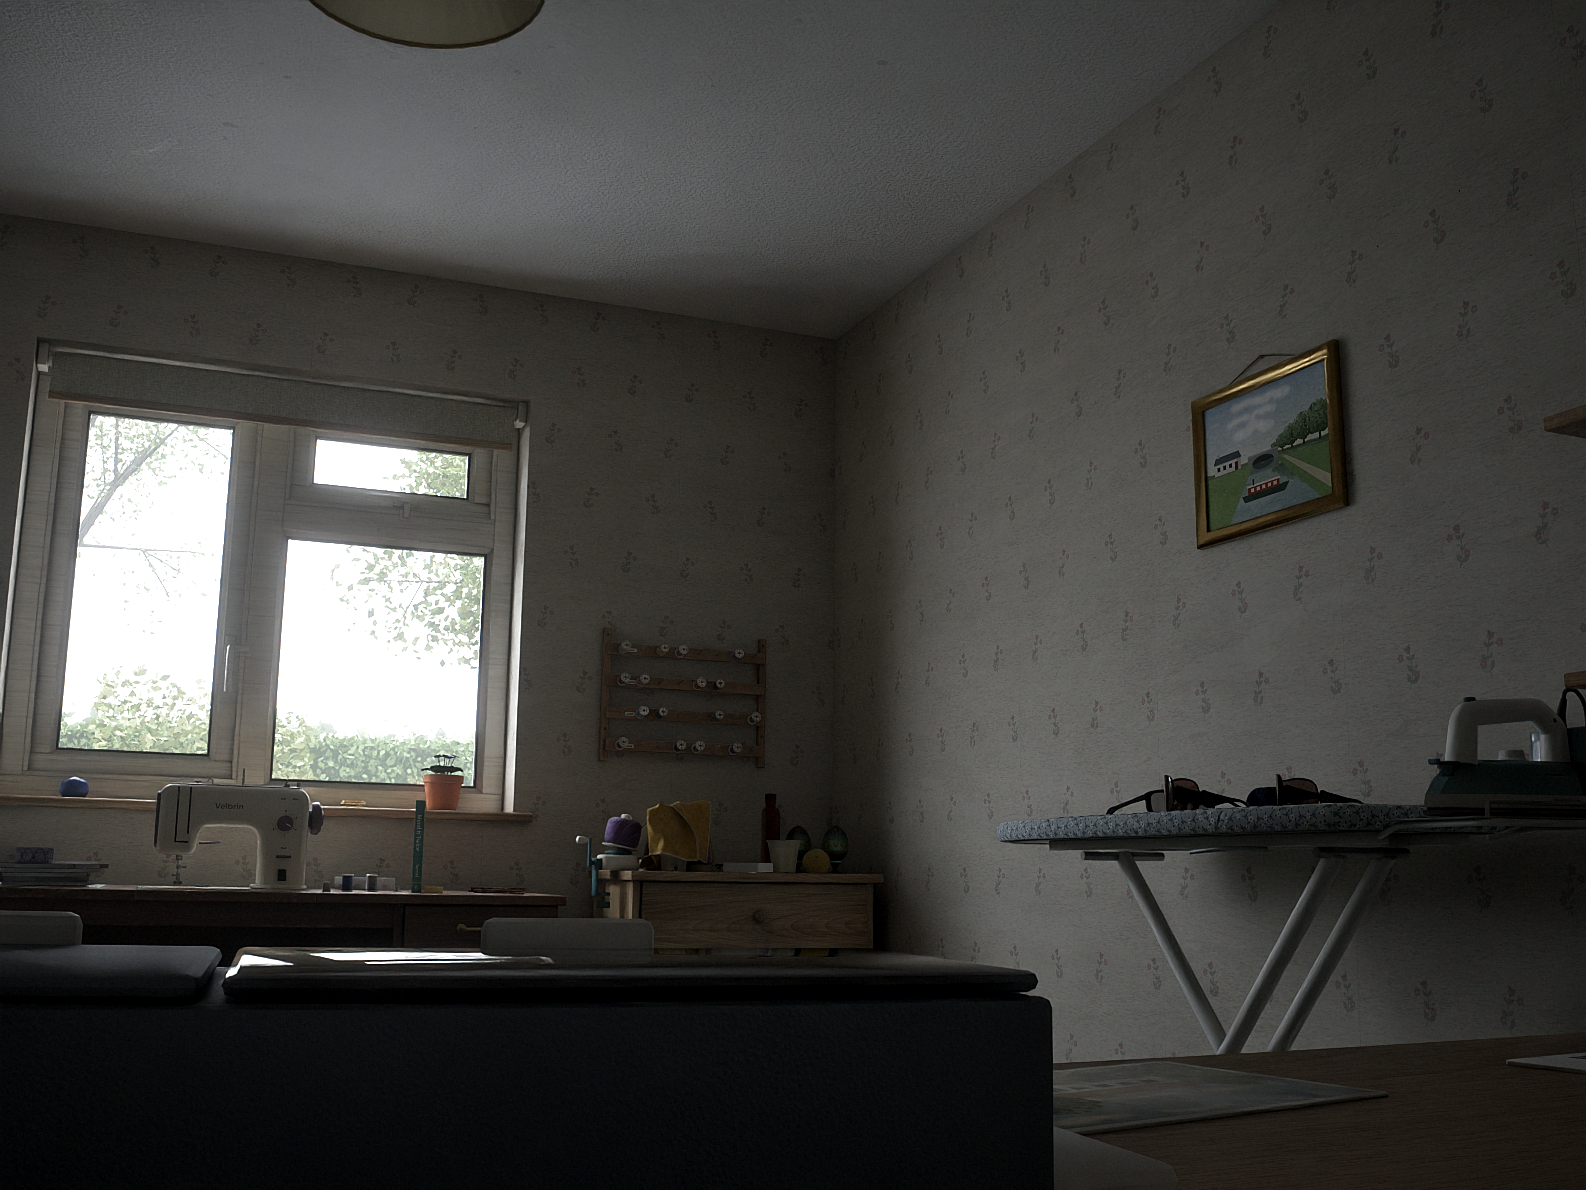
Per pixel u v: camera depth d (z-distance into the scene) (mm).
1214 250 2958
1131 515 3154
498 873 4035
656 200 3726
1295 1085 443
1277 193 2791
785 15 2901
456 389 4205
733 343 4554
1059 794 3323
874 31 2953
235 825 3413
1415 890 2350
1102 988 3111
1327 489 2603
